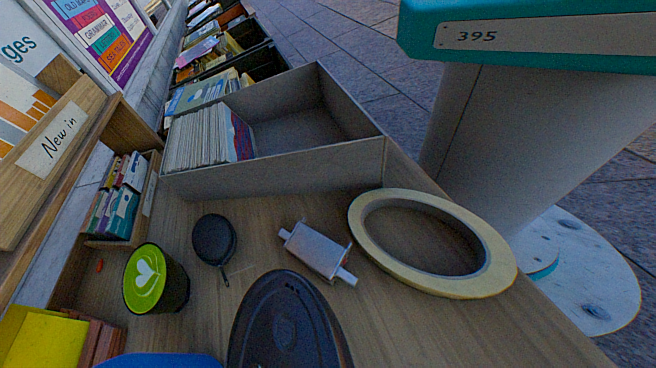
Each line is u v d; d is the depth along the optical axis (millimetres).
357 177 246
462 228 188
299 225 251
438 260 191
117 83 1775
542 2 172
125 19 2326
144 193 449
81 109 392
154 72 1934
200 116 416
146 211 434
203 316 268
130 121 527
